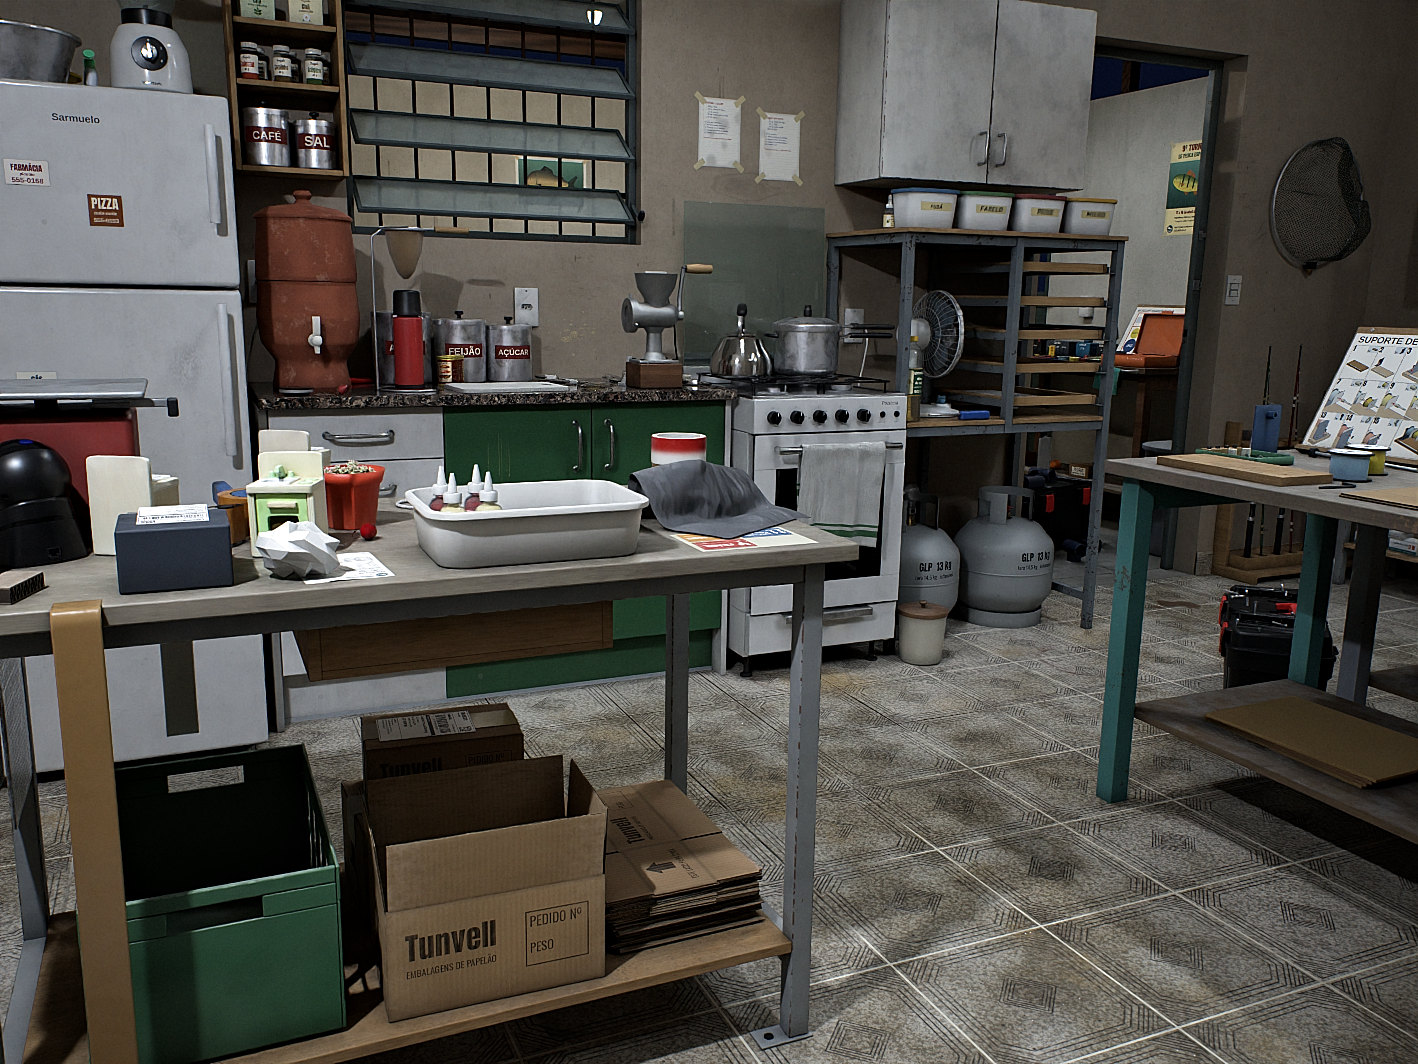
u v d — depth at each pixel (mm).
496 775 1804
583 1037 1836
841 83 3891
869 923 2184
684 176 3757
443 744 1849
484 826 1803
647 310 3335
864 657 3797
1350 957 2105
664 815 2035
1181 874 2395
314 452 1557
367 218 6350
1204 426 4929
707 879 1815
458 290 3532
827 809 2665
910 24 3652
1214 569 5045
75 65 3030
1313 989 2005
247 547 1581
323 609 1415
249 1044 1515
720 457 3452
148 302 2605
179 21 3106
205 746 2834
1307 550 2888
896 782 2820
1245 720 2574
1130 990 1990
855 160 3843
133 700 2748
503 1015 1620
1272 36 4648
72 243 2525
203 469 2716
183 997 1469
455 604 1481
